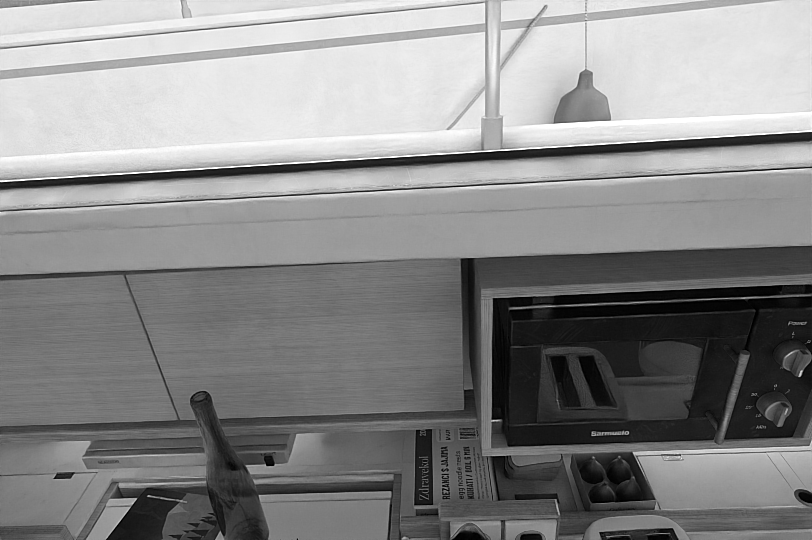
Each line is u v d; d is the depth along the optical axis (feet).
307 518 3.298
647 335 2.370
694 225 1.499
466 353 3.706
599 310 2.372
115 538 3.263
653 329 2.353
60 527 3.206
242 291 2.692
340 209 1.516
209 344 2.860
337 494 3.438
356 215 1.529
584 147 1.455
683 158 1.401
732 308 2.317
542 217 1.516
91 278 2.673
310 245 1.654
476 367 2.871
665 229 1.516
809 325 2.326
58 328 2.829
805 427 2.688
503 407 2.822
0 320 2.811
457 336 2.800
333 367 2.920
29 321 2.810
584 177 1.403
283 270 2.627
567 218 1.512
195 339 2.846
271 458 3.086
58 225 1.636
